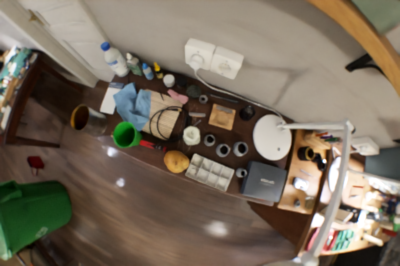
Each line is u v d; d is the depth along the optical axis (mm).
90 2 236
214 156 489
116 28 350
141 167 1191
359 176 458
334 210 115
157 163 478
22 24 305
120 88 520
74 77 1162
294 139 513
